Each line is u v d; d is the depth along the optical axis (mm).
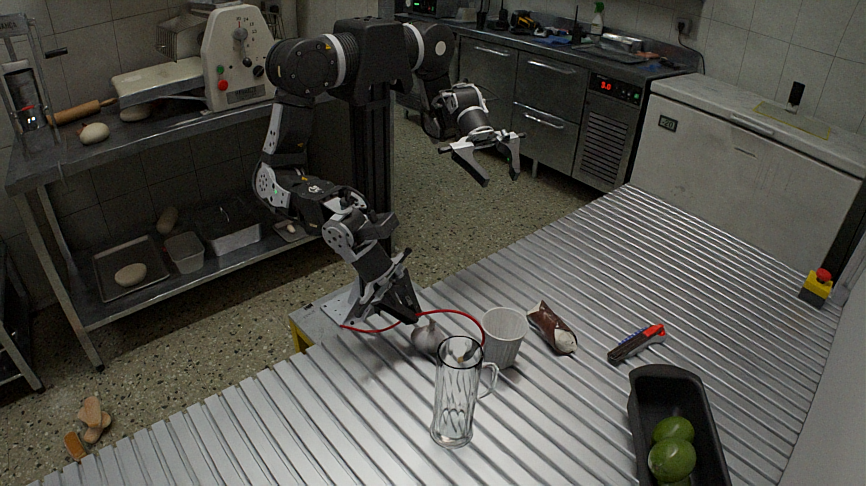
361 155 1000
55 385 1550
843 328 806
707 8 2345
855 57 1826
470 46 3002
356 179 1060
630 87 2256
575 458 669
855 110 1909
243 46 1484
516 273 1033
